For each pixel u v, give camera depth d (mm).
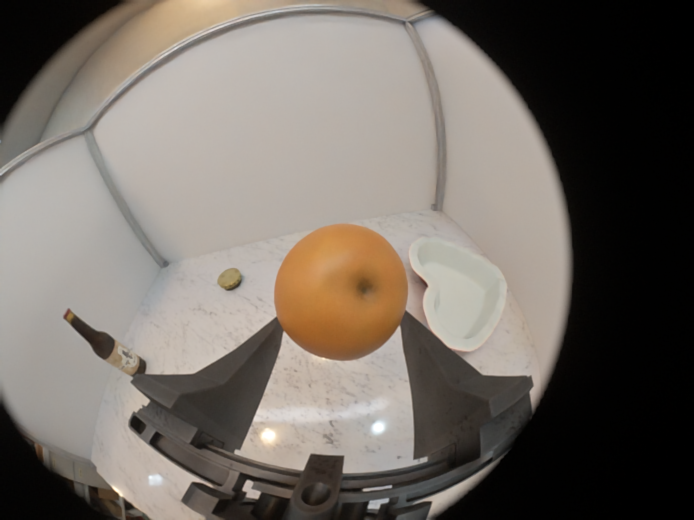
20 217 138
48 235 241
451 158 300
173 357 358
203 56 235
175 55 217
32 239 187
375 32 136
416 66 175
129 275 530
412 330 68
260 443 195
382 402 190
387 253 67
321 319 65
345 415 197
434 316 203
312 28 172
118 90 241
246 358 75
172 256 671
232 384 66
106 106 269
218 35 191
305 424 204
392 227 456
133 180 463
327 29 168
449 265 287
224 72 275
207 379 63
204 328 401
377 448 139
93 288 383
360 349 65
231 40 207
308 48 221
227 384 63
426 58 132
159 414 50
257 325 369
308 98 319
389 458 118
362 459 134
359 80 263
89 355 309
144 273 600
